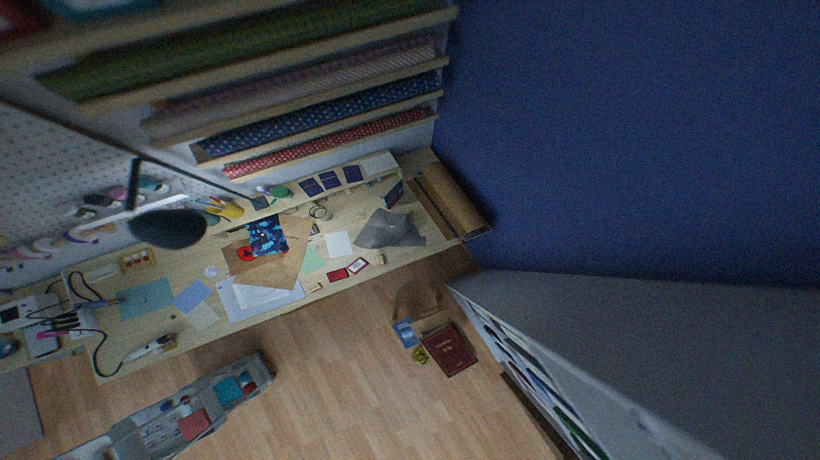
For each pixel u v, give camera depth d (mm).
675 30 265
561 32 366
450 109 792
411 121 762
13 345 905
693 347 274
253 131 574
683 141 314
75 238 680
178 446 1078
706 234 353
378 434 1450
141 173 612
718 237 342
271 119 584
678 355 271
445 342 1056
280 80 502
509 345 812
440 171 959
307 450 1420
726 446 173
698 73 268
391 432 1454
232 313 904
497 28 460
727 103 263
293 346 1560
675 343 290
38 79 343
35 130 428
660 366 265
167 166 567
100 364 858
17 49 275
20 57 279
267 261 953
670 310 359
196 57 381
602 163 432
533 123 518
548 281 748
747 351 242
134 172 470
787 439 164
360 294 1653
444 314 1164
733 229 322
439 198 1048
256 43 393
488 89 579
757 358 231
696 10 245
